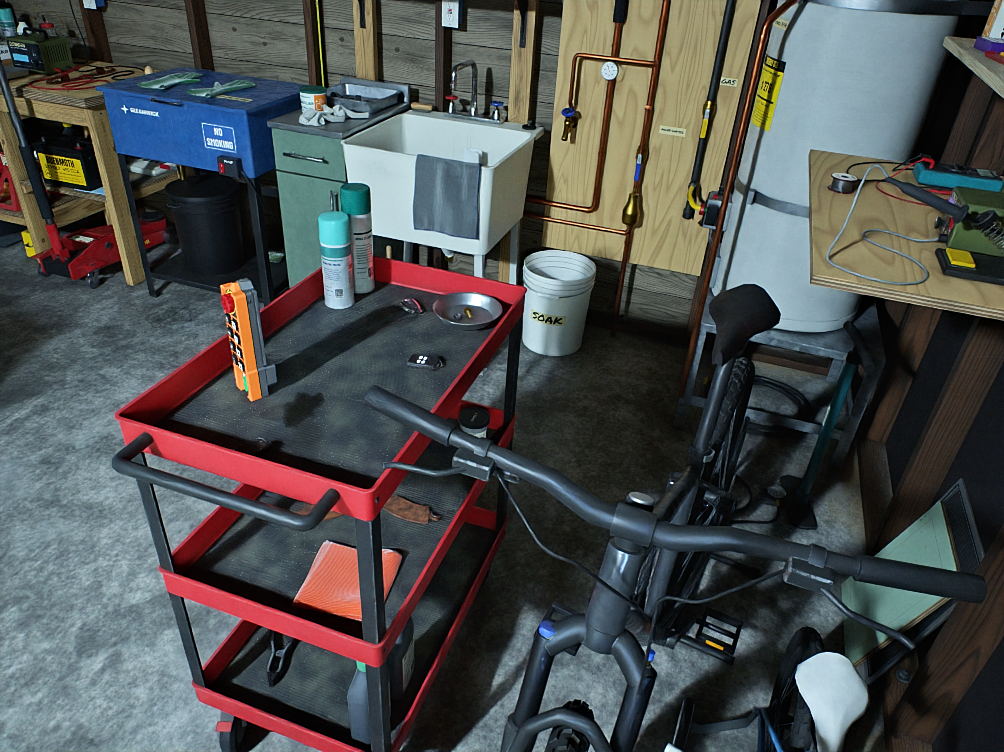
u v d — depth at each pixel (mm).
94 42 3513
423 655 1668
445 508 1584
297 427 1236
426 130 3036
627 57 2731
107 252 3496
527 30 2821
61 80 3149
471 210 2572
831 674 1239
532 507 2331
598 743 921
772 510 2385
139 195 3396
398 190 2650
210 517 1442
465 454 911
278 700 1555
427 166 2545
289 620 1267
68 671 1759
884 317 2873
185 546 1387
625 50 2721
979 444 1825
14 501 2222
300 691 1576
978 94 2410
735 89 2663
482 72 3049
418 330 1537
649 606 1562
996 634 1481
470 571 1886
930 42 1978
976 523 1733
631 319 3366
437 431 932
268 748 1629
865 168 1695
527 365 3049
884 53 1978
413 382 1371
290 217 2949
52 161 3253
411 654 1571
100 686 1731
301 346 1456
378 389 971
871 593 1958
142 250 3238
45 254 3373
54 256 3354
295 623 1265
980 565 1450
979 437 1835
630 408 2828
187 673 1772
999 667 1465
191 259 3265
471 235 2621
